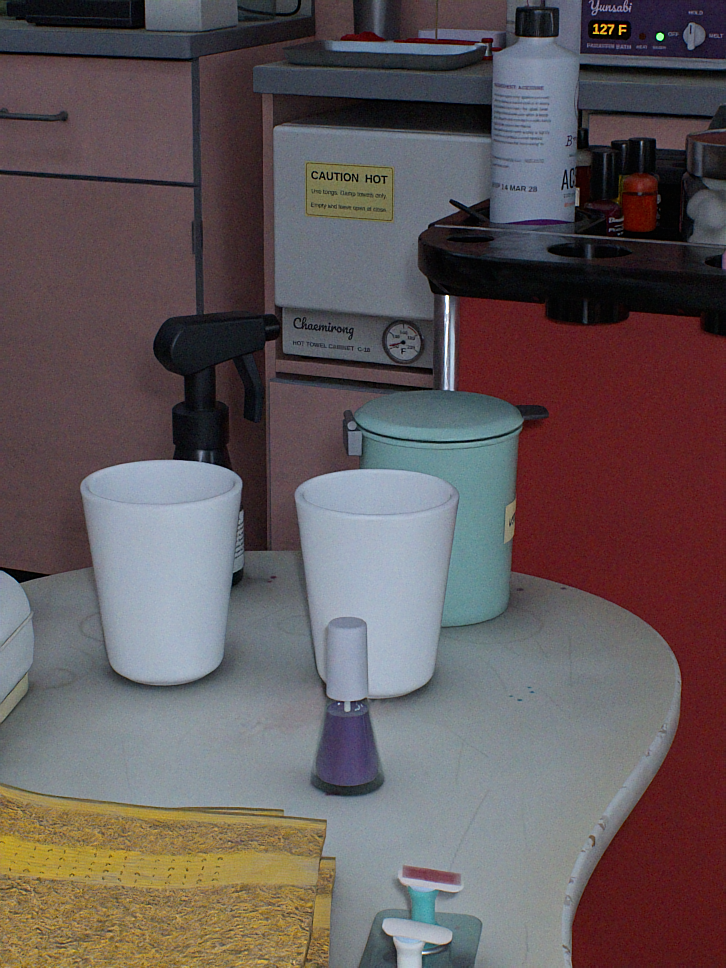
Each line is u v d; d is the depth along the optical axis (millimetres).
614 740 1040
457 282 1348
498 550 1194
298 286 2820
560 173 1451
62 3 2869
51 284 2937
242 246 2961
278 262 2822
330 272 2795
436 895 803
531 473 1479
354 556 1050
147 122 2807
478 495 1172
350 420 1185
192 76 2765
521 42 1443
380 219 2745
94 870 838
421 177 2707
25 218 2925
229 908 800
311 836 859
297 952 766
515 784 990
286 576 1277
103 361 2937
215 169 2854
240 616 1209
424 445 1156
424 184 2708
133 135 2821
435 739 1041
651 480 1445
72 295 2928
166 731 1050
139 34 2763
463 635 1180
